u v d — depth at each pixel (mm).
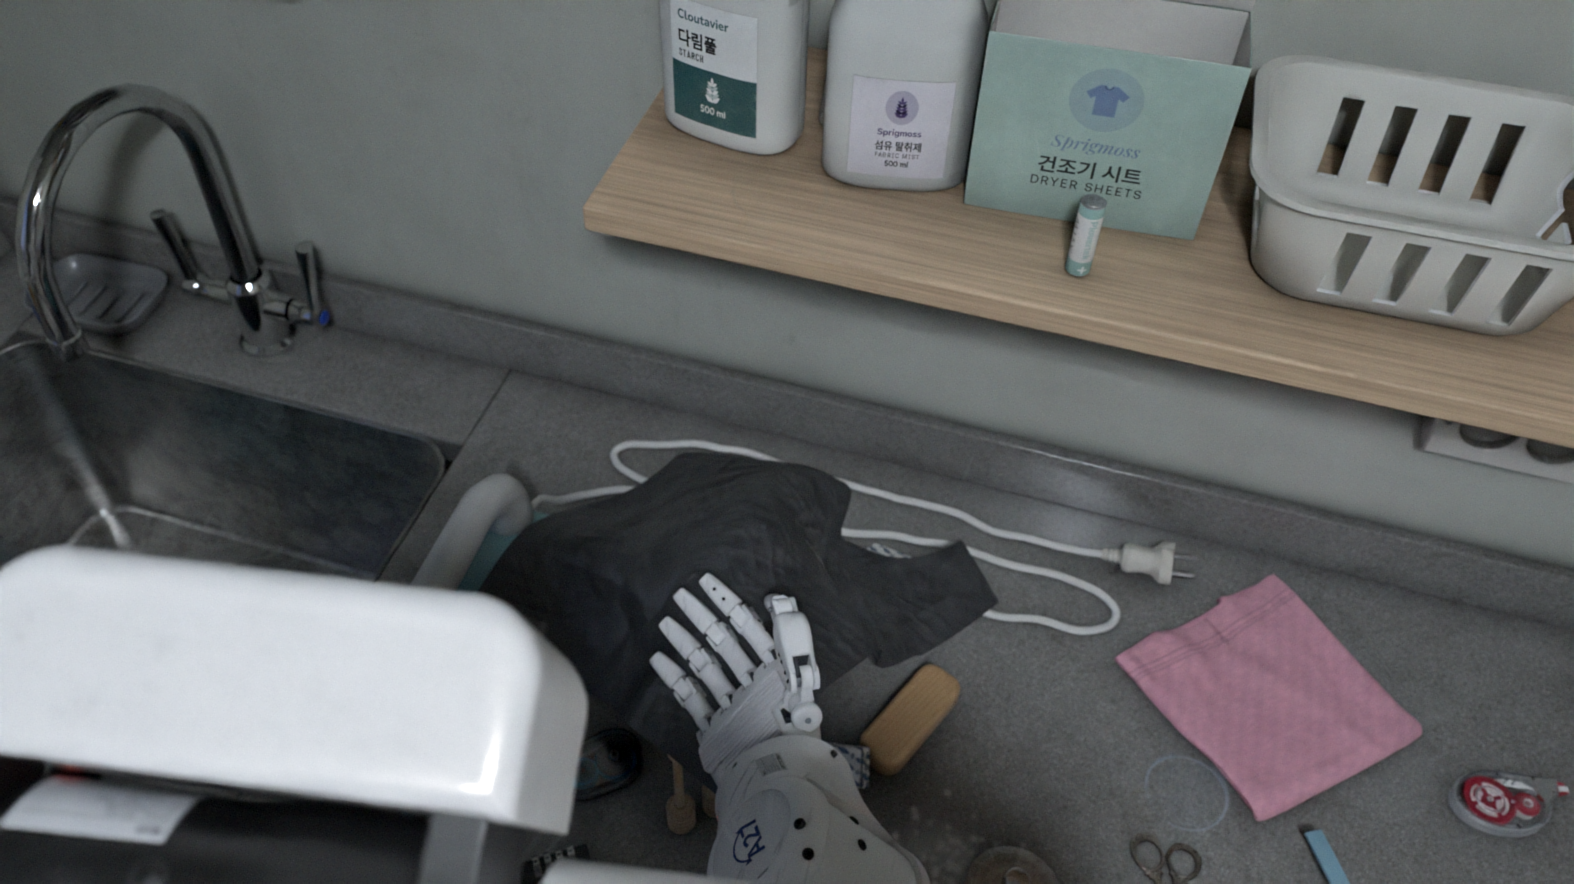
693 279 1121
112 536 1409
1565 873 943
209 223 1263
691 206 796
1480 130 769
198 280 1244
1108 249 777
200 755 269
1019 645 1063
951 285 753
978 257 770
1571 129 752
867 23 731
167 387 1266
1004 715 1020
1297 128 795
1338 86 776
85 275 1328
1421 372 713
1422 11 781
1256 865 942
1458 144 833
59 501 1378
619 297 1164
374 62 1055
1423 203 802
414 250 1202
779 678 782
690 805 935
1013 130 757
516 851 297
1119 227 788
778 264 778
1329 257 711
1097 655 1058
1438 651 1068
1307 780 971
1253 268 769
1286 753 989
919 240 779
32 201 947
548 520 1026
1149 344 737
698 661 857
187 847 266
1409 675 1052
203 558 1392
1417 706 1033
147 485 1400
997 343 1069
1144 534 1143
